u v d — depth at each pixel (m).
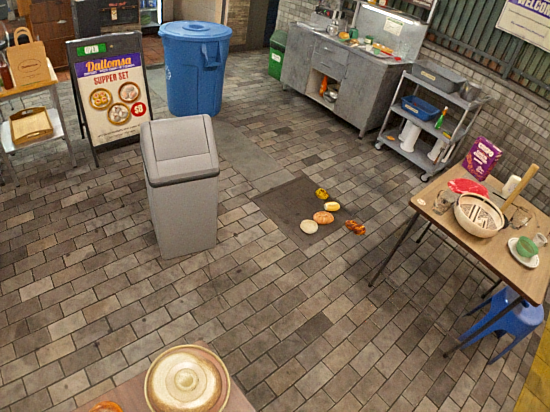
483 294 1.947
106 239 1.882
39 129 2.093
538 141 2.363
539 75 2.234
